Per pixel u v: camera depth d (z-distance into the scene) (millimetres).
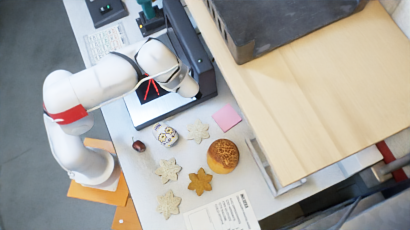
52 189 1992
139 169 1063
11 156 2085
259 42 561
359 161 780
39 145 2095
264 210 990
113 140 1104
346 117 509
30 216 1947
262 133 511
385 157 777
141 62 718
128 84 704
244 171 1034
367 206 783
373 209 499
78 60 2286
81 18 1285
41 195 1984
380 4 572
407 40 545
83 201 1952
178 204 1009
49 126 924
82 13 1293
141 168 1064
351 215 779
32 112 2178
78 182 1079
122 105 1145
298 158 493
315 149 496
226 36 571
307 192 998
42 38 2373
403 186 713
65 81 677
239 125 1086
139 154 1080
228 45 547
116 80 690
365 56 541
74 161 901
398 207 496
